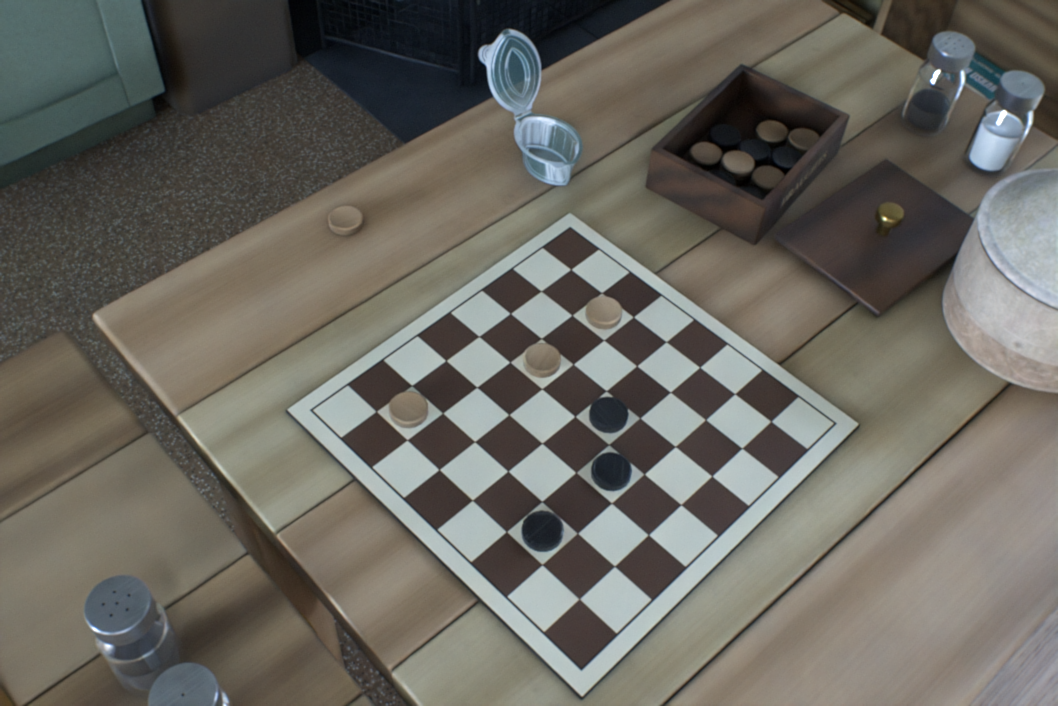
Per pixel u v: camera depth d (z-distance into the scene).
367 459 0.802
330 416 0.824
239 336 0.871
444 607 0.739
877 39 1.135
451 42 2.127
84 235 1.931
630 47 1.111
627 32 1.126
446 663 0.716
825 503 0.799
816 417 0.840
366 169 0.991
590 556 0.762
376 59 2.245
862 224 0.957
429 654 0.719
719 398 0.847
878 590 0.759
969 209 0.989
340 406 0.829
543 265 0.923
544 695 0.706
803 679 0.719
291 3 2.347
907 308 0.915
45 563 0.748
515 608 0.736
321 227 0.946
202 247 1.924
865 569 0.768
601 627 0.731
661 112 1.053
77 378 0.841
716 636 0.734
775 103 1.027
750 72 1.023
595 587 0.748
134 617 0.633
